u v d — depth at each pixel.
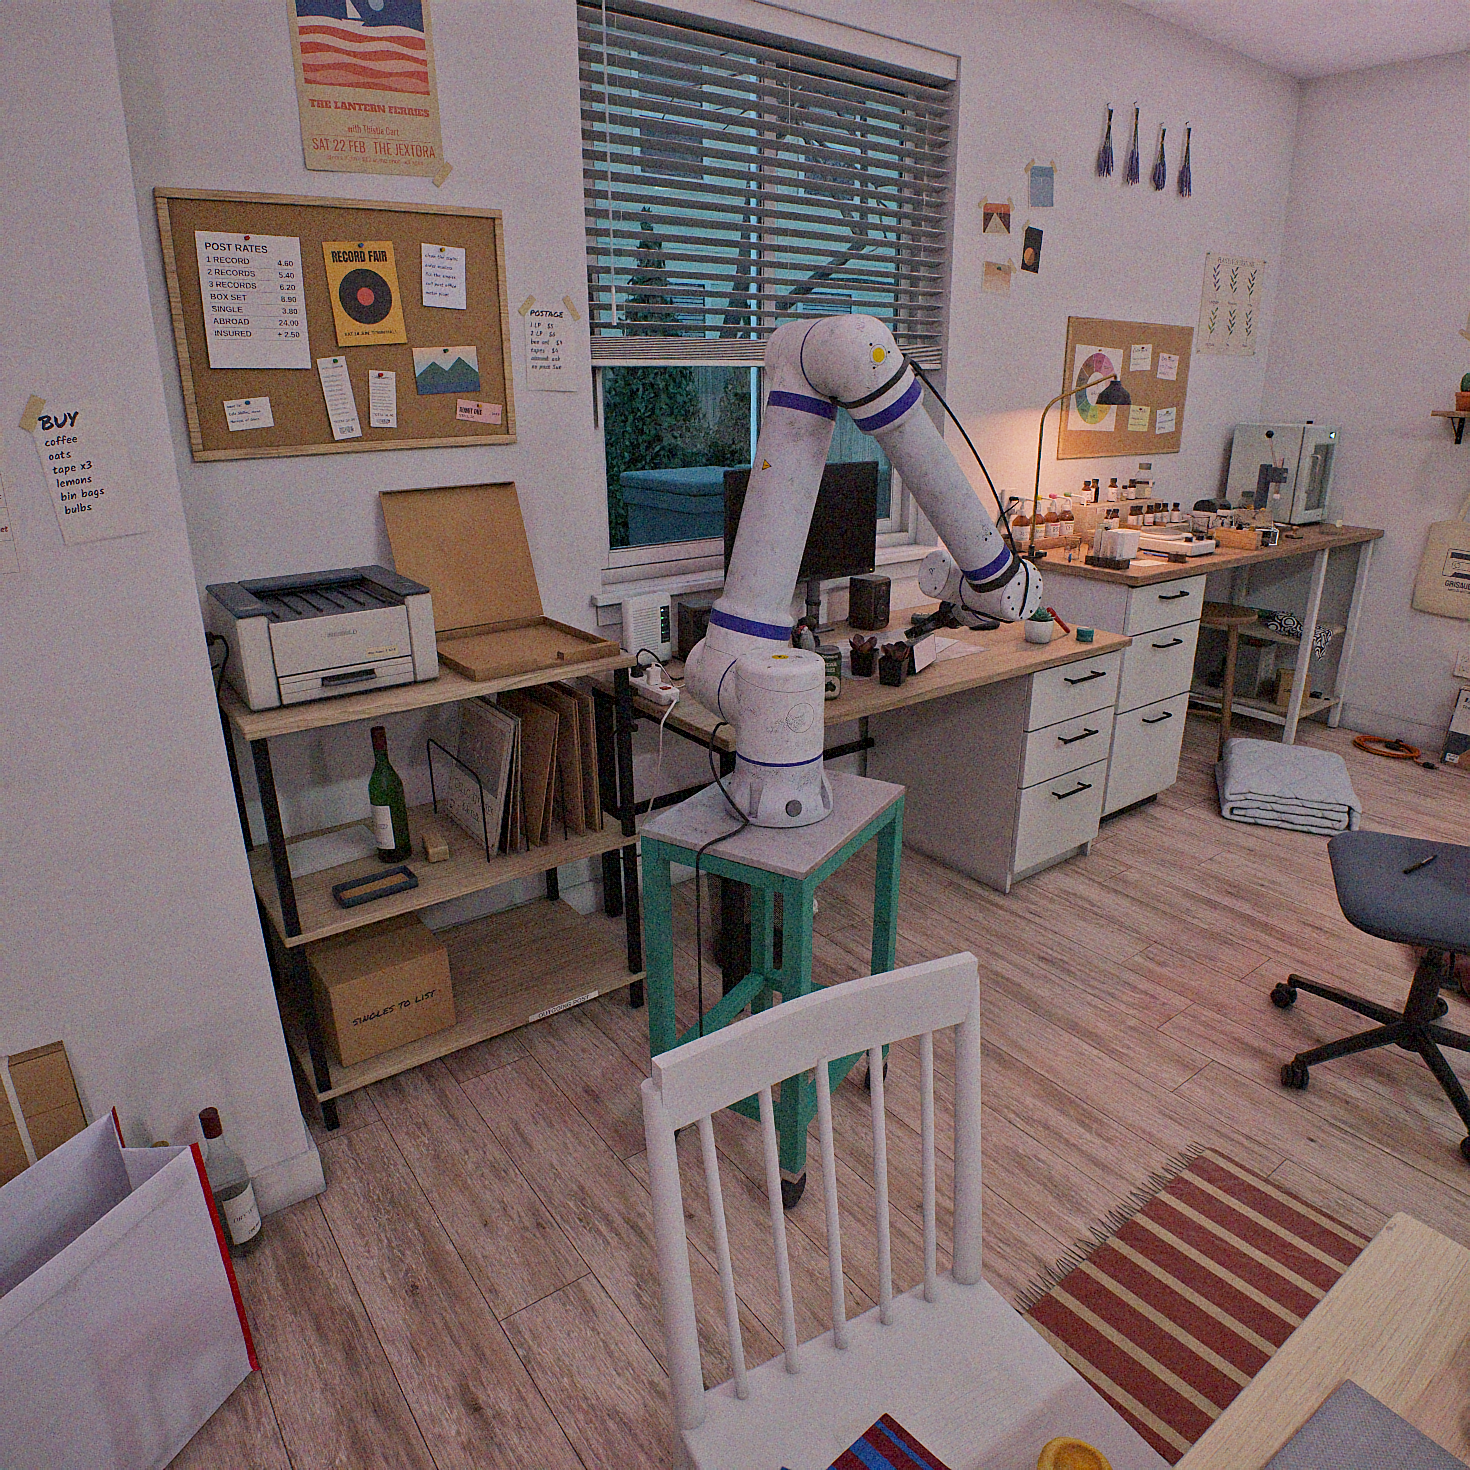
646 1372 1.498
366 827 2.318
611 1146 1.972
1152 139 3.439
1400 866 2.036
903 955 2.636
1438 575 3.882
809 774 1.730
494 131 2.129
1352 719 4.305
